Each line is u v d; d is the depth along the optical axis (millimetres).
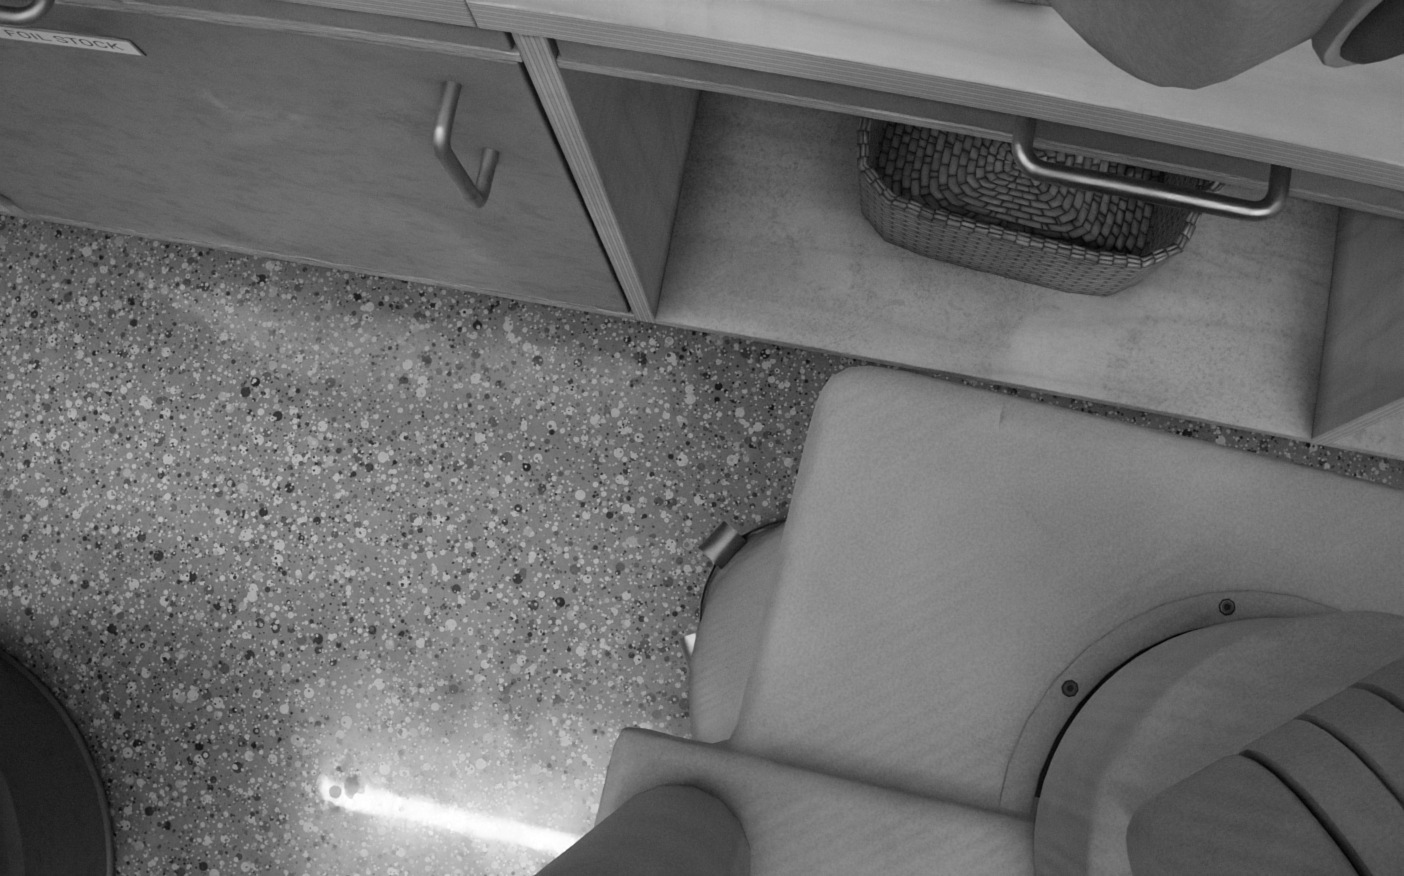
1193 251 1425
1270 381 1406
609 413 1554
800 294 1439
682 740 567
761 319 1438
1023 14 652
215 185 1236
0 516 1575
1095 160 1434
